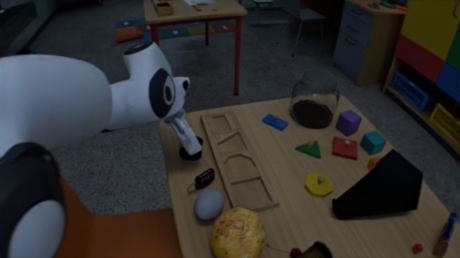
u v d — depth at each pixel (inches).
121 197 59.85
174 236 35.38
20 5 101.86
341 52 100.95
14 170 6.95
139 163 67.92
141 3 183.26
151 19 67.86
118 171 65.72
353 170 29.34
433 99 78.09
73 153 70.02
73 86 10.53
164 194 60.90
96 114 12.22
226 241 20.06
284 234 23.64
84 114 11.30
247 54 115.50
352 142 32.09
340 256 21.72
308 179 27.83
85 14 170.22
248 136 33.62
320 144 32.59
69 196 31.99
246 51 117.84
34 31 139.03
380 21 81.94
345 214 23.98
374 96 92.90
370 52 89.31
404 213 24.65
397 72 87.29
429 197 25.94
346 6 91.65
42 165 7.99
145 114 20.84
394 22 83.46
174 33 133.55
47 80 9.30
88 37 135.14
